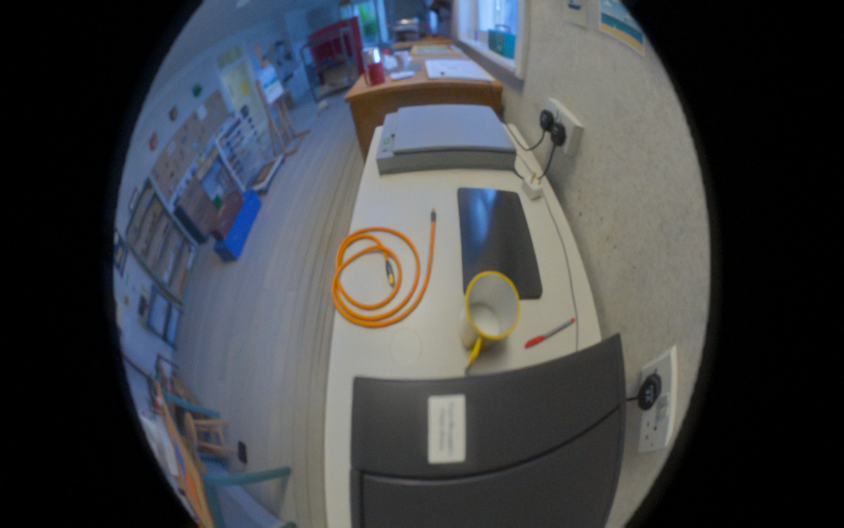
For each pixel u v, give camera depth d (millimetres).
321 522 546
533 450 110
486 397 142
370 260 411
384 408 148
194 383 893
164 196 924
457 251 397
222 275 1489
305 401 928
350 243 438
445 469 118
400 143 490
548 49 288
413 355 318
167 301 1091
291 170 2104
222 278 1469
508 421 129
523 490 92
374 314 357
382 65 670
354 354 327
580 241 373
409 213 457
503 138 471
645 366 106
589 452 85
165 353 847
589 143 274
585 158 303
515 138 579
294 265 1384
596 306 307
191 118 1131
